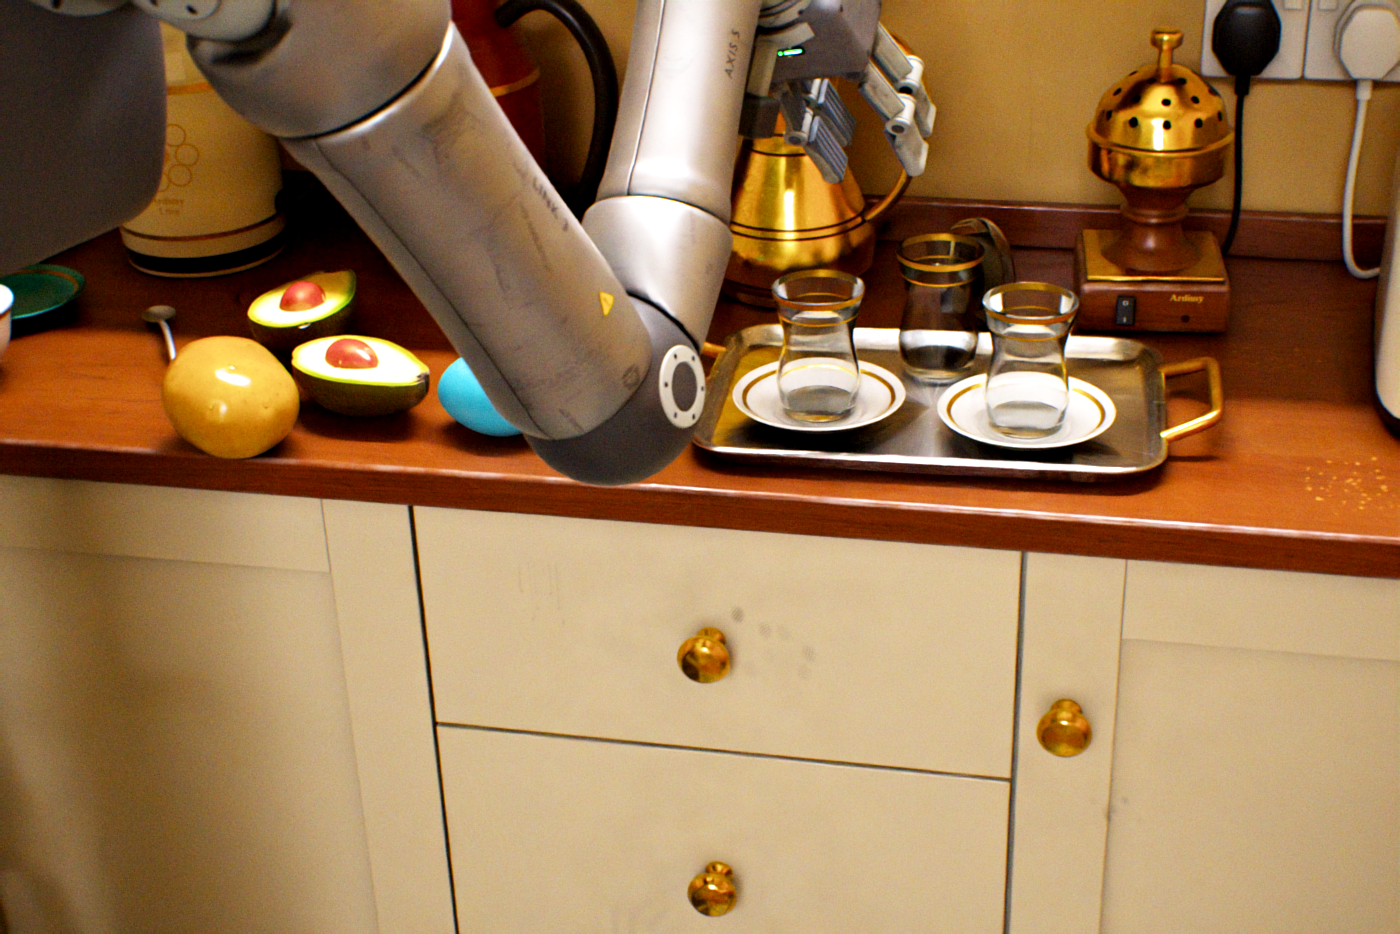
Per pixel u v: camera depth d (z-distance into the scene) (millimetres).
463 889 1465
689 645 1294
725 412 1348
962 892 1373
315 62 815
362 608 1370
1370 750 1267
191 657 1431
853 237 1493
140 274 1613
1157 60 1403
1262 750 1283
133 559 1402
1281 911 1335
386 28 821
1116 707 1291
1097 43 1547
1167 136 1381
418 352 1459
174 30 1524
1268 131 1550
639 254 1033
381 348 1372
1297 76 1498
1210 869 1332
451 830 1443
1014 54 1564
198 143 1548
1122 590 1243
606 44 1496
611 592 1322
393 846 1461
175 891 1537
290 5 798
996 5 1550
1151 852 1336
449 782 1423
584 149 1674
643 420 997
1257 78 1534
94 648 1446
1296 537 1188
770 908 1414
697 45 1078
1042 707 1293
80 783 1508
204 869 1521
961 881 1369
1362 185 1554
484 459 1304
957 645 1286
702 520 1267
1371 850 1300
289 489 1322
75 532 1392
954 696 1303
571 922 1458
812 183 1475
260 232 1605
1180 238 1450
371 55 822
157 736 1471
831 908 1403
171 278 1604
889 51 1258
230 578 1392
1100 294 1432
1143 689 1281
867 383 1353
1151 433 1291
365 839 1474
